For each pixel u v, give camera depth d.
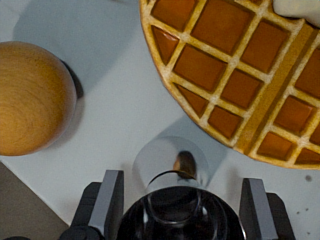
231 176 0.244
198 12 0.209
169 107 0.236
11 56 0.180
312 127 0.220
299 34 0.218
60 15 0.226
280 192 0.246
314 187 0.245
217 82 0.218
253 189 0.169
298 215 0.248
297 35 0.218
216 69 0.220
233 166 0.242
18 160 0.241
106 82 0.233
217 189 0.245
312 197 0.246
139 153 0.238
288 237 0.151
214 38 0.217
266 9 0.209
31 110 0.175
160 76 0.218
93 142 0.239
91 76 0.232
